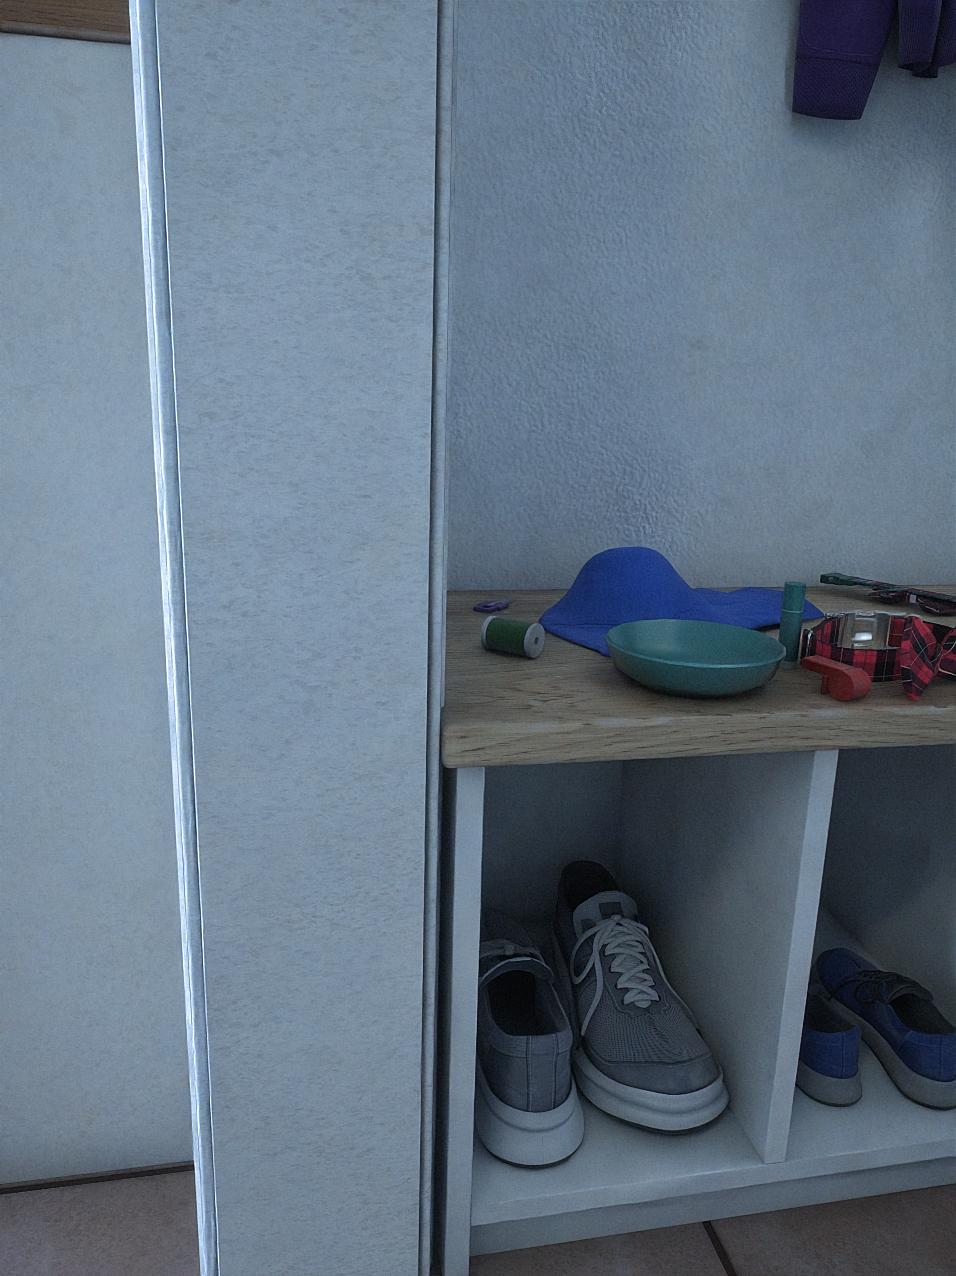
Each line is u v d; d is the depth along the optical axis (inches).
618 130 36.00
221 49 19.20
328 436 21.51
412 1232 27.58
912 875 38.85
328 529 22.03
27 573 27.56
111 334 26.41
